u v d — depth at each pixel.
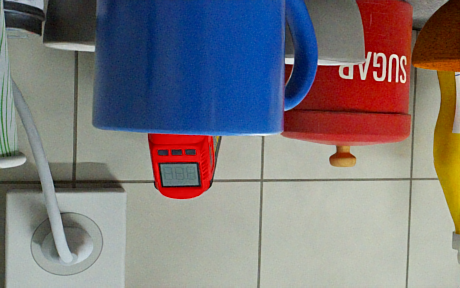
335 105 0.505
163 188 0.525
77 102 0.569
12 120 0.266
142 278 0.601
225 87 0.280
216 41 0.277
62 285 0.555
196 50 0.274
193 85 0.274
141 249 0.599
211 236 0.627
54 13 0.365
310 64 0.366
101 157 0.580
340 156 0.548
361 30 0.421
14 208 0.536
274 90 0.302
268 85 0.297
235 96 0.283
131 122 0.273
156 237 0.604
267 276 0.653
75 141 0.570
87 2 0.360
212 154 0.548
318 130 0.505
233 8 0.281
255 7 0.288
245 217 0.640
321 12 0.395
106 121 0.279
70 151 0.569
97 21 0.286
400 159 0.711
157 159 0.511
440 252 0.740
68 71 0.565
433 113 0.726
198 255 0.622
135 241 0.597
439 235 0.739
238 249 0.639
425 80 0.719
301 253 0.668
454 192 0.634
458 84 0.622
